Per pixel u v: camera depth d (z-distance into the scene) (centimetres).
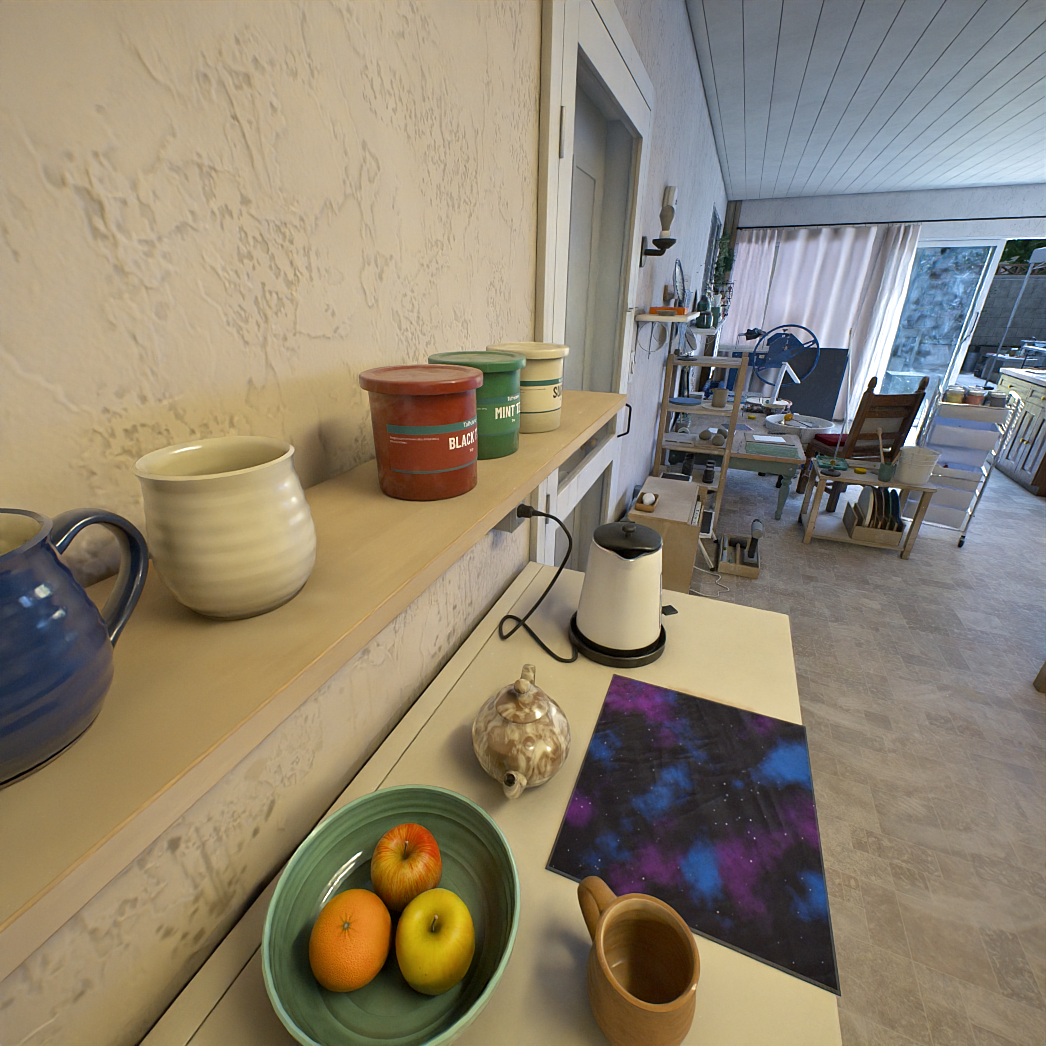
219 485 27.2
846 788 169.1
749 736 75.8
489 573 106.6
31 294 30.8
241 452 34.0
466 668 89.6
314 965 45.3
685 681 86.6
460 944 45.7
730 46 226.2
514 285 94.2
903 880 142.7
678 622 102.0
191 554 28.0
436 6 60.8
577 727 77.4
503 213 85.4
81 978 40.8
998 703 204.3
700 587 283.5
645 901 46.8
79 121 31.6
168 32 35.2
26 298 30.7
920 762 178.5
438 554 39.3
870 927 132.1
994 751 182.9
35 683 19.7
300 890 52.3
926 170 454.9
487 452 60.7
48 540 20.9
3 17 27.8
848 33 214.4
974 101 290.1
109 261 34.3
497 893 53.3
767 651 93.9
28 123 29.4
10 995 36.2
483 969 48.0
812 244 589.2
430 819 60.1
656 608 88.9
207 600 29.3
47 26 29.5
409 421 45.6
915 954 126.7
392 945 50.6
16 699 19.2
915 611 262.9
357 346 58.0
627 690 84.4
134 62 33.7
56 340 32.3
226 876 53.2
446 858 58.0
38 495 32.8
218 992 48.1
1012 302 1111.2
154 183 36.0
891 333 587.7
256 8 40.7
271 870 59.5
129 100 33.8
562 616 103.7
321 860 55.1
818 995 48.0
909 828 156.5
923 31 212.5
